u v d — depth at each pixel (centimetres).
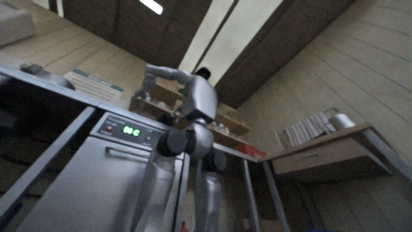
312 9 157.4
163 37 171.2
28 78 53.5
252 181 168.7
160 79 148.5
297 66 180.0
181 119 136.9
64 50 131.5
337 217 97.1
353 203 93.3
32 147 82.4
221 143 174.3
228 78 220.5
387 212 80.8
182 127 148.9
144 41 180.8
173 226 55.3
